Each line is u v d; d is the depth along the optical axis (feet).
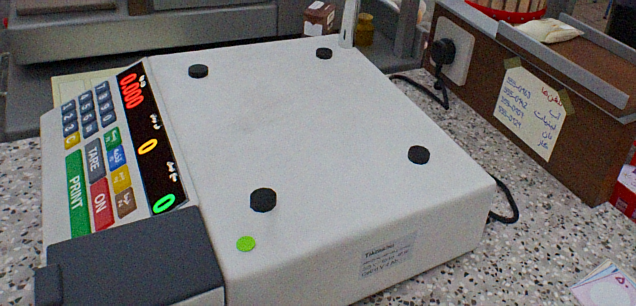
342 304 1.411
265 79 1.907
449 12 2.626
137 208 1.363
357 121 1.751
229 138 1.569
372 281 1.440
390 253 1.424
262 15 2.783
